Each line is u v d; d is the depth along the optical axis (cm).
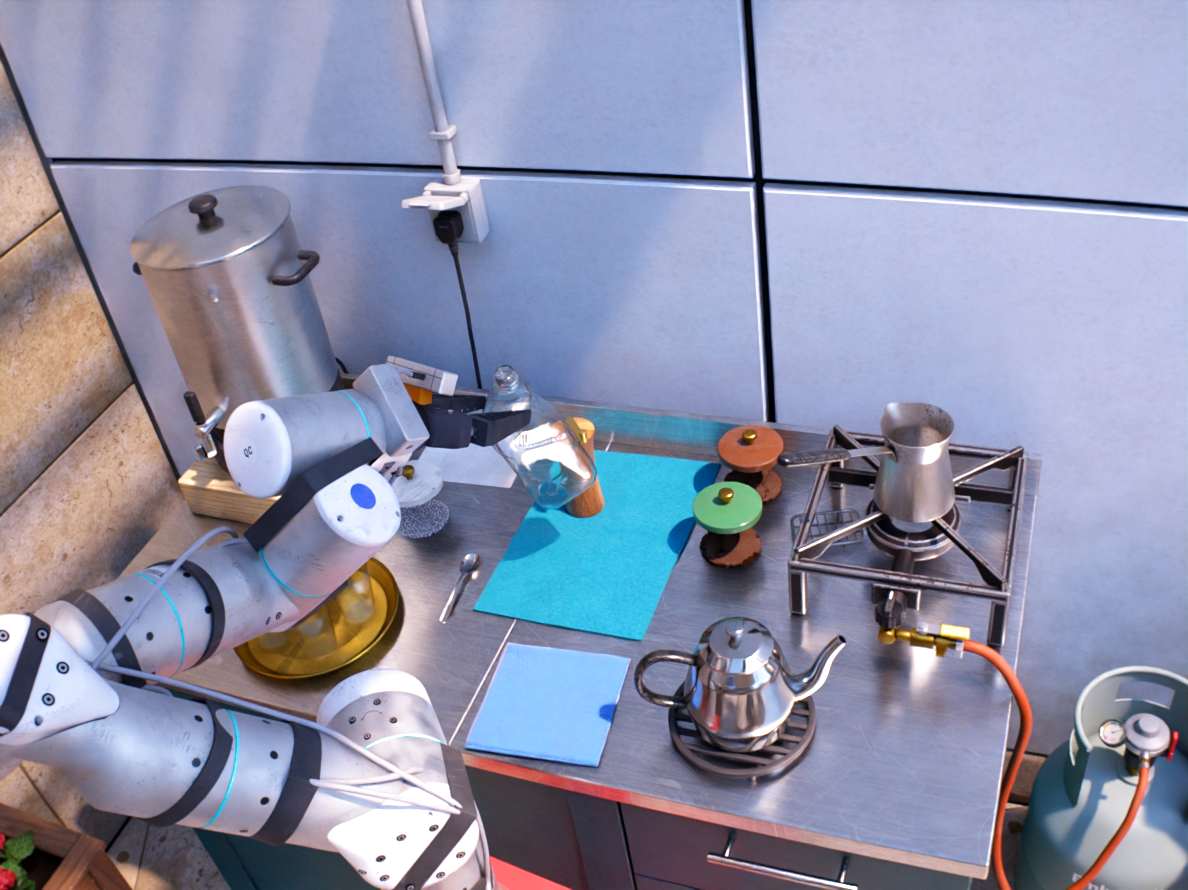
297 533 116.8
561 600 164.8
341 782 102.2
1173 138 137.8
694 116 159.5
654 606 161.7
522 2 157.7
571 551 172.2
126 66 188.5
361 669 160.2
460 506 184.2
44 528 220.2
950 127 147.6
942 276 161.2
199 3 175.8
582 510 176.9
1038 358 163.6
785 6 145.5
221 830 99.0
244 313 164.8
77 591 103.5
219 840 201.5
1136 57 133.6
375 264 196.5
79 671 90.3
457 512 183.2
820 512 170.1
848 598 158.4
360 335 208.1
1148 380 159.3
